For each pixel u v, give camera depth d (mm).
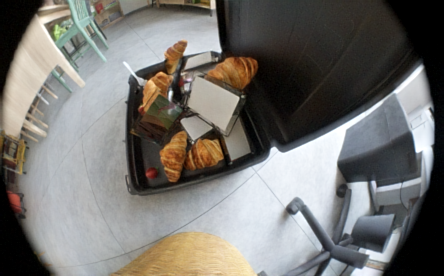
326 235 187
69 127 389
